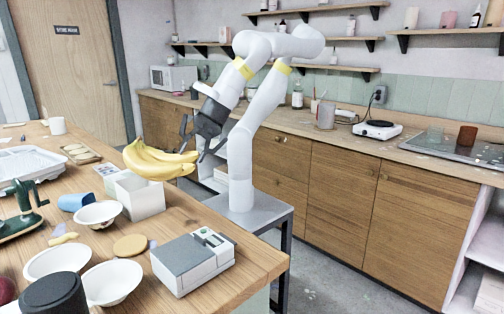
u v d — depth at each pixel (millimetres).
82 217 858
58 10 2854
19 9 2661
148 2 3343
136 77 3476
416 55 1865
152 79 3517
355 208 1788
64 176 1208
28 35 2749
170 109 3068
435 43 1777
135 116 3593
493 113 1665
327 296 1811
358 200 1759
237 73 754
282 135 2057
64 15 2896
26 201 830
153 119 3407
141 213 907
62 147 1503
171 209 974
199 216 936
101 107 3360
